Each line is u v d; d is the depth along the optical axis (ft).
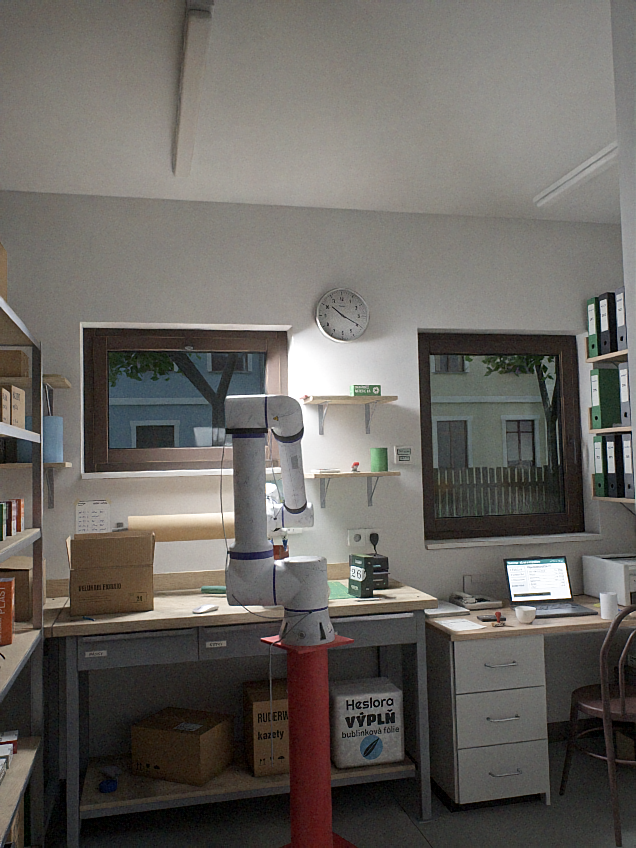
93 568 10.300
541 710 10.355
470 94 8.617
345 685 10.570
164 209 11.710
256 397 8.712
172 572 11.362
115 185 11.106
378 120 9.213
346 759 10.115
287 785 9.836
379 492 12.218
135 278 11.542
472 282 12.833
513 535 13.211
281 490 11.833
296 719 8.462
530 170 10.940
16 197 11.217
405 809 10.335
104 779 10.012
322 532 11.960
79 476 11.171
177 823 10.099
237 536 8.655
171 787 9.708
